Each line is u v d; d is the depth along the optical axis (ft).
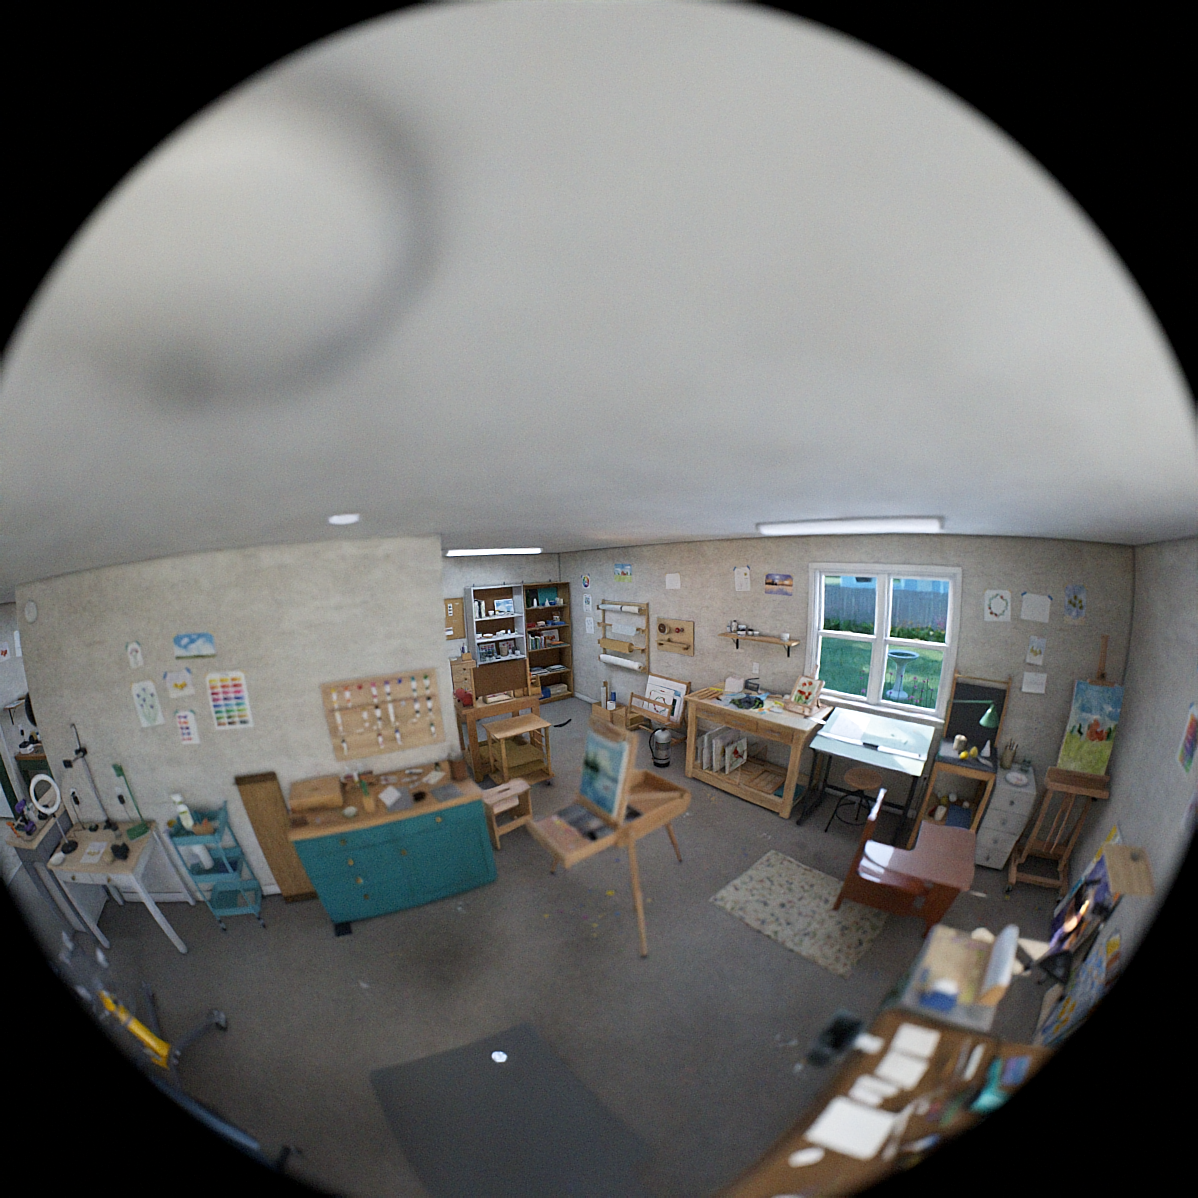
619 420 2.177
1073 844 2.723
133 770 3.809
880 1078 0.959
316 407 1.449
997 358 0.719
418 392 1.560
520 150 0.376
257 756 5.782
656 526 8.666
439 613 8.091
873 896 4.924
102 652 3.472
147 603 4.216
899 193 0.292
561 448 2.725
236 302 0.341
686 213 0.579
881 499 4.050
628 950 5.590
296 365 0.647
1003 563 5.658
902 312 0.748
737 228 0.605
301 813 5.500
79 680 3.001
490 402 1.803
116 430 0.752
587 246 0.730
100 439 0.713
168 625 4.560
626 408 1.985
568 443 2.611
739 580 12.454
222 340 0.407
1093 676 3.532
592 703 18.422
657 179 0.471
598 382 1.650
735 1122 1.668
